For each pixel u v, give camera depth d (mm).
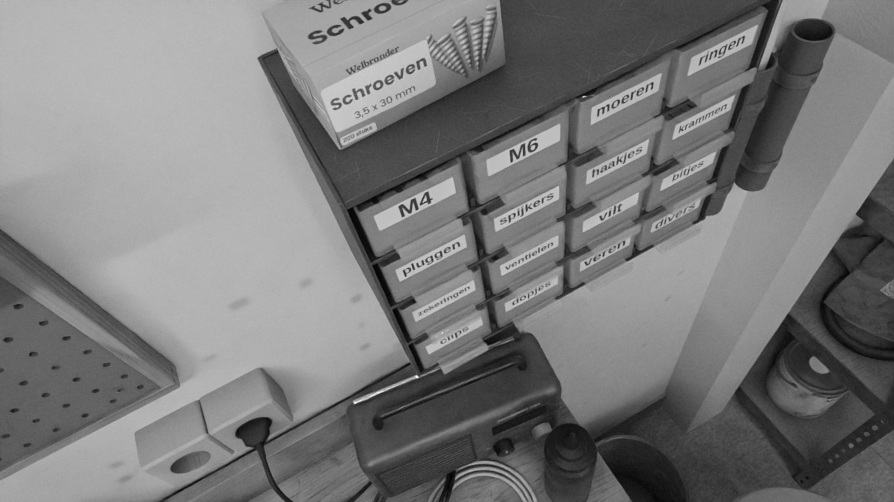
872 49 644
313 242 546
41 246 419
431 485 774
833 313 1201
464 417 677
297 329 628
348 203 311
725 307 1138
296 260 552
